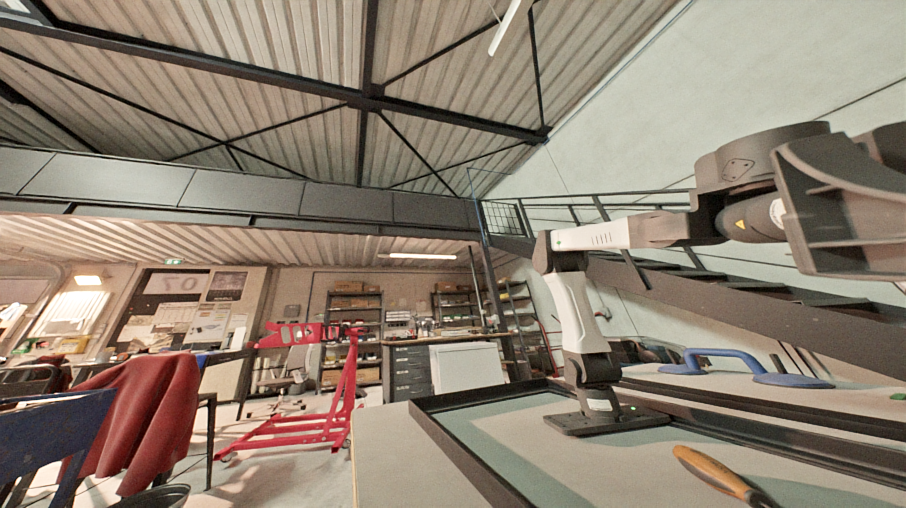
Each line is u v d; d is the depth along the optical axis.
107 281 3.838
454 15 2.568
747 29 2.066
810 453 0.296
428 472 0.313
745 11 2.084
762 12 1.993
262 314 4.224
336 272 4.937
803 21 1.802
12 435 0.770
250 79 2.908
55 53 2.705
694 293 1.602
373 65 3.004
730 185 0.215
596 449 0.343
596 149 3.314
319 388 3.596
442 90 3.374
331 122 3.774
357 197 3.713
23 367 1.174
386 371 2.728
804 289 1.692
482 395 0.600
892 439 0.320
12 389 1.144
